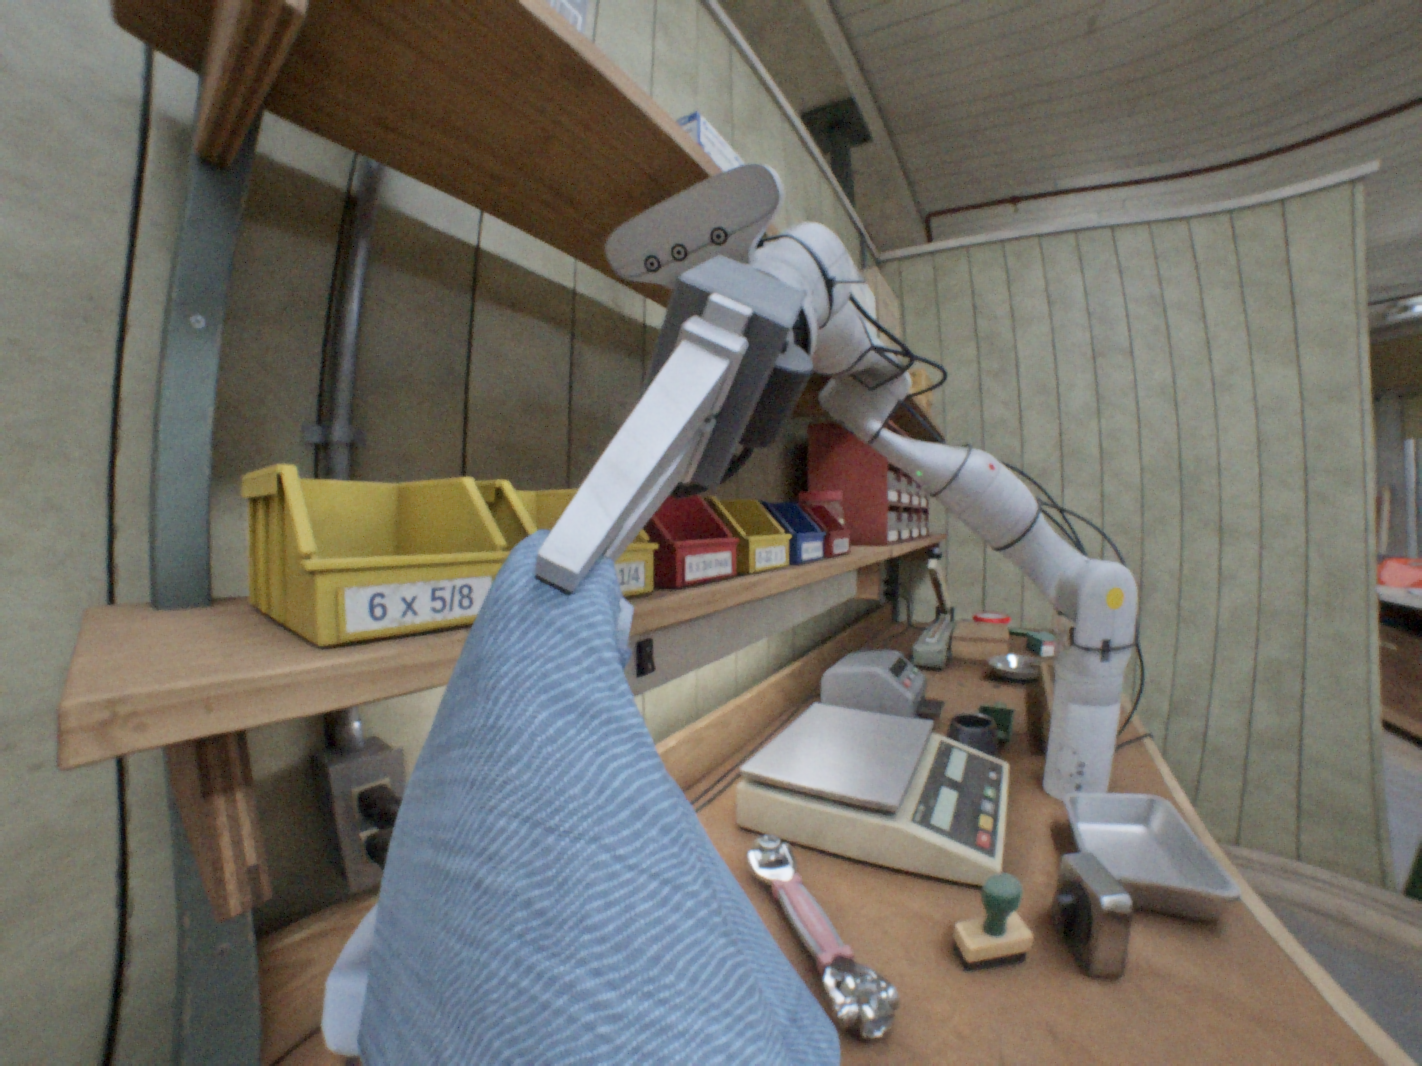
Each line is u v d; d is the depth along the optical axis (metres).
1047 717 0.731
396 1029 0.083
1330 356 1.152
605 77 0.287
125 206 0.238
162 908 0.244
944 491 0.619
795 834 0.541
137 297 0.245
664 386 0.144
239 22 0.156
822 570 0.605
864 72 1.809
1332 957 1.024
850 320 0.432
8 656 0.204
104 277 0.232
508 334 0.509
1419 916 1.052
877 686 0.865
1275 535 1.231
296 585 0.191
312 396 0.348
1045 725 0.748
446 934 0.078
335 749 0.345
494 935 0.070
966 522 0.631
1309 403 1.180
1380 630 2.035
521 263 0.520
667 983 0.062
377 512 0.306
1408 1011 0.941
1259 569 1.255
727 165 0.544
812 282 0.289
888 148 2.149
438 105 0.296
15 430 0.207
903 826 0.479
